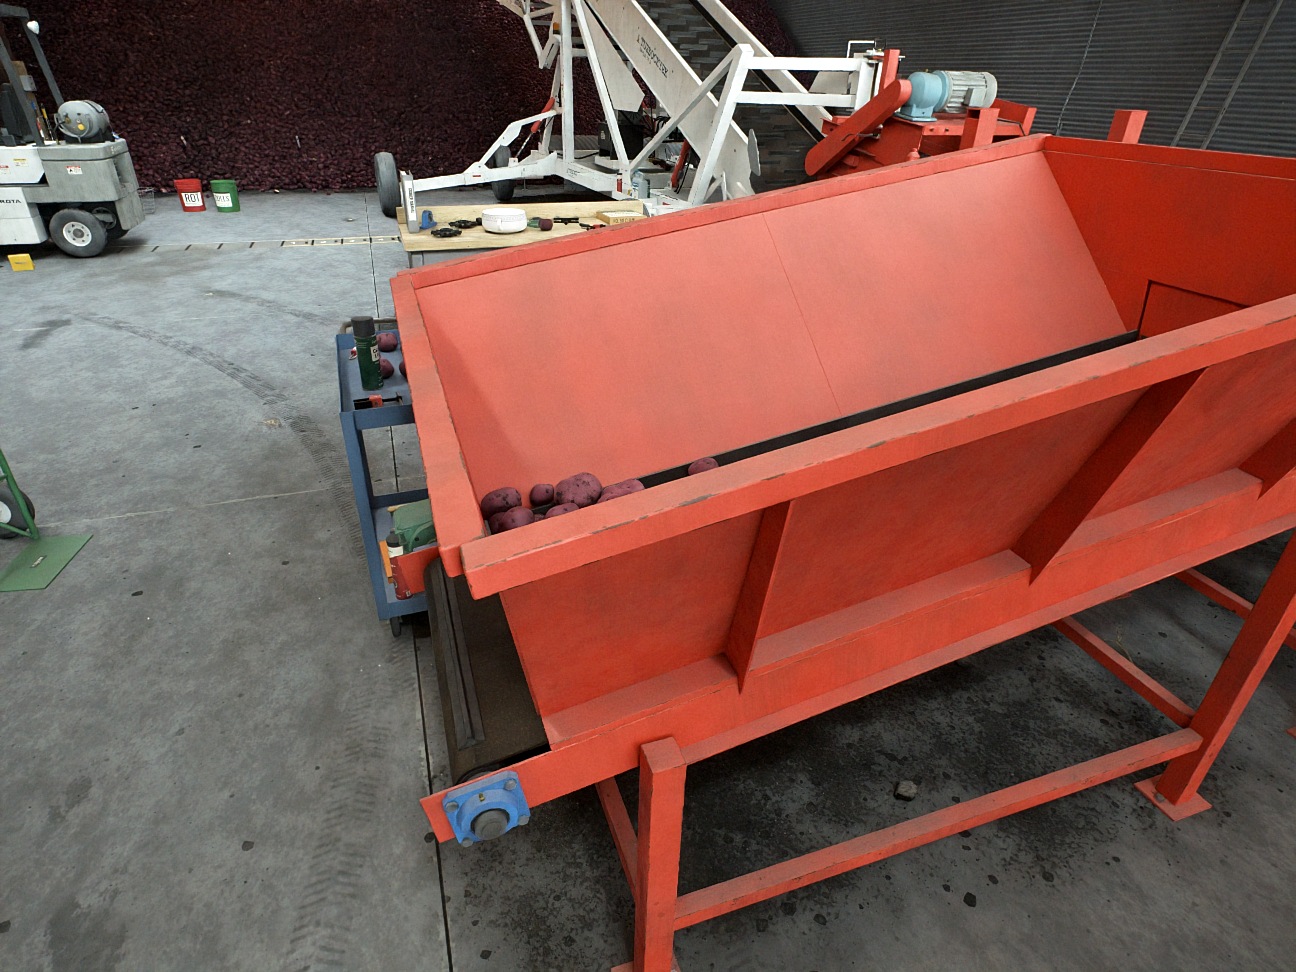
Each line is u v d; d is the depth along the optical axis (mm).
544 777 1181
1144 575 1463
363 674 2310
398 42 13676
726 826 1868
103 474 3399
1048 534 1287
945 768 2042
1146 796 1971
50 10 12221
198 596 2632
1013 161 2133
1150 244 1925
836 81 5523
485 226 4014
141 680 2267
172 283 6405
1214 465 1453
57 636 2432
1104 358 913
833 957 1595
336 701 2209
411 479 3422
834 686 1322
